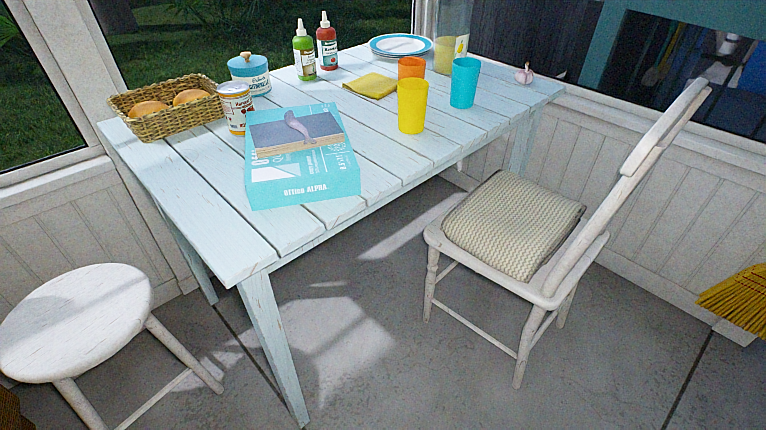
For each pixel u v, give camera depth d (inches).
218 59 140.47
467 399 47.46
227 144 36.57
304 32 44.25
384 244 67.43
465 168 76.48
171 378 49.53
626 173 25.83
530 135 49.22
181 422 45.54
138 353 52.14
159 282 56.17
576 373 49.90
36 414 46.26
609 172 55.95
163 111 35.37
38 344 33.04
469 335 54.06
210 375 45.87
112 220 47.41
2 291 43.01
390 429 44.91
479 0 77.64
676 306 57.52
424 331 54.55
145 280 38.27
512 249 38.90
